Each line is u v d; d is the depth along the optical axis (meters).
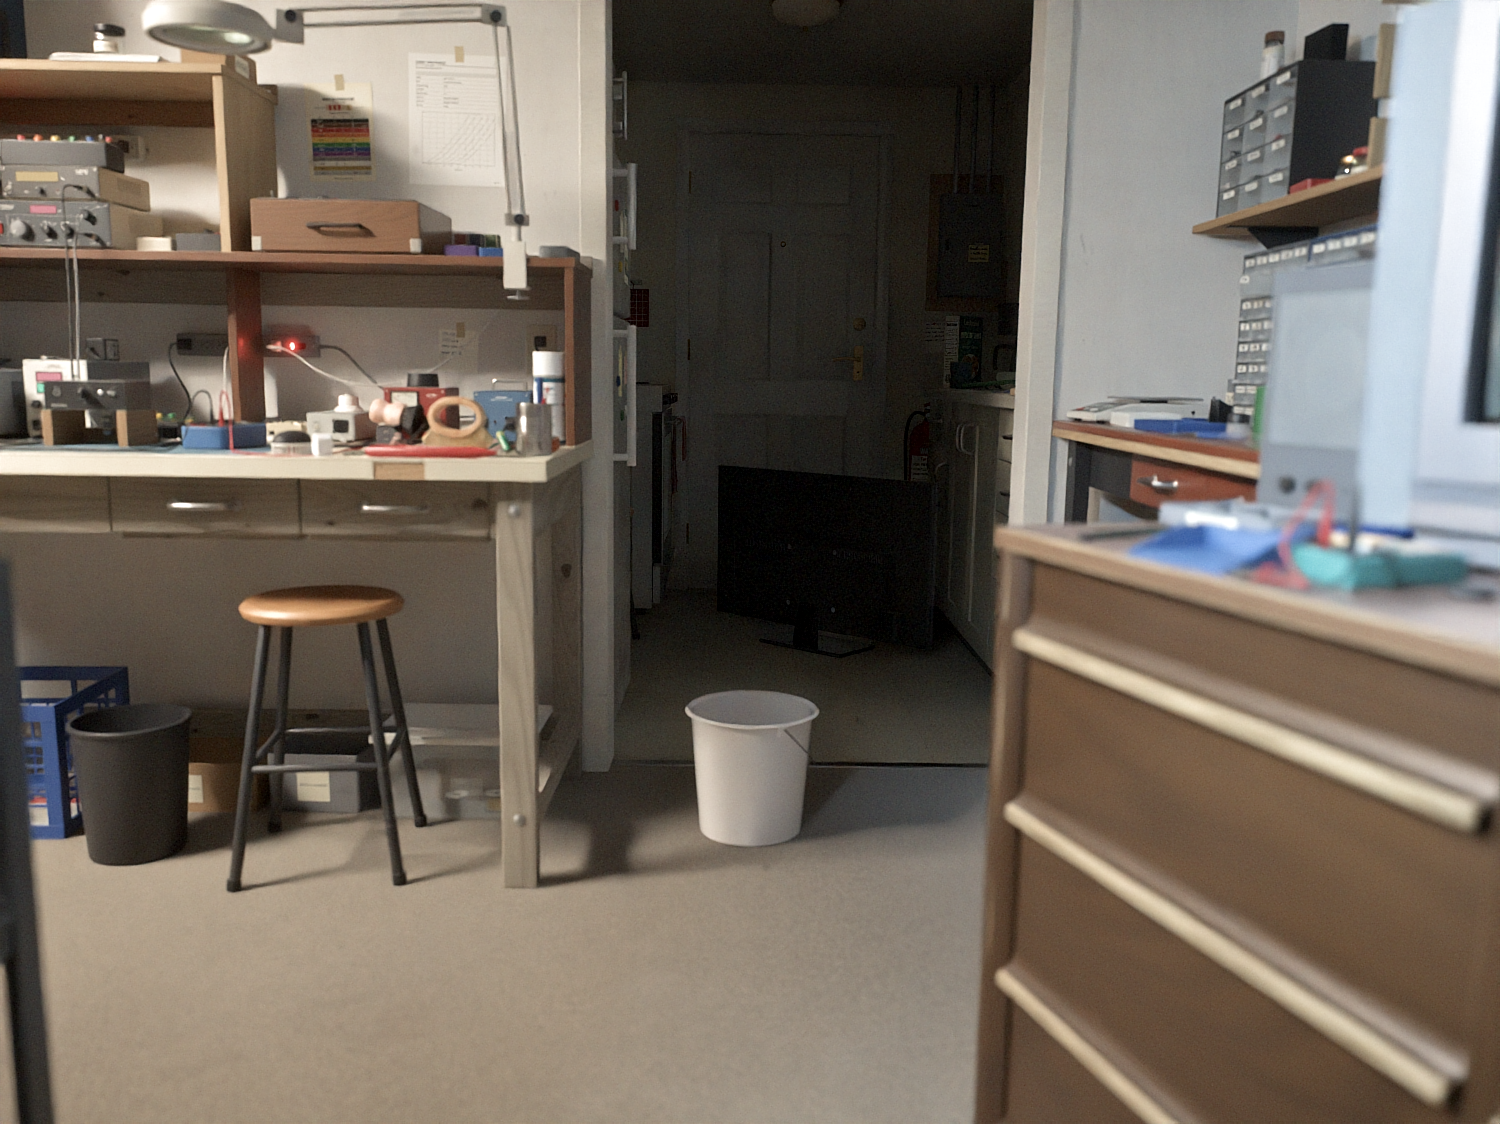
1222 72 2.704
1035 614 1.270
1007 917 1.334
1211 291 2.779
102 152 2.439
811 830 2.576
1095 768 1.181
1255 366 2.468
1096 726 1.176
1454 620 0.821
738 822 2.471
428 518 2.193
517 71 2.684
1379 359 1.102
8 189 2.438
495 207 2.729
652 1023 1.804
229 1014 1.811
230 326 2.591
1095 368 2.803
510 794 2.236
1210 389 2.814
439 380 2.787
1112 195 2.742
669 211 5.153
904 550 4.004
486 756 2.920
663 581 4.983
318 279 2.717
